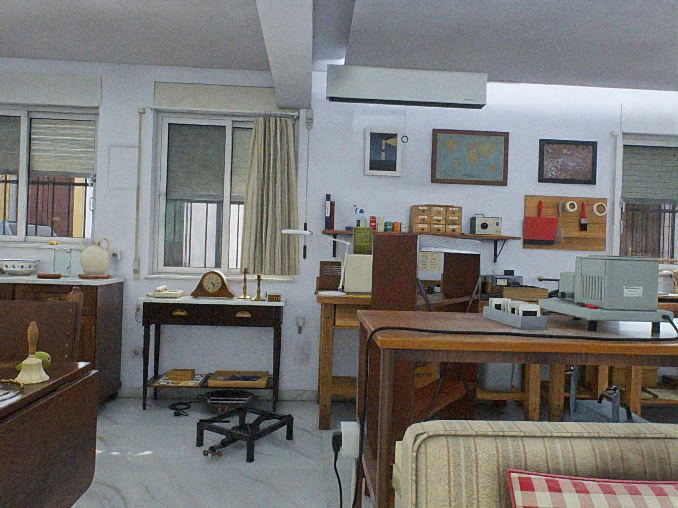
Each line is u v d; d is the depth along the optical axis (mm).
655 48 2906
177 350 3652
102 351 3283
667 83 3464
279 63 2808
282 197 3616
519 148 3787
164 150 3746
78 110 3708
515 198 3786
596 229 3802
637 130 3828
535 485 746
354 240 3337
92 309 3157
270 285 3688
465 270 2915
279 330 3631
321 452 2745
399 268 2191
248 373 3626
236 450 2732
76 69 3609
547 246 3782
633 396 3187
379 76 3336
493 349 926
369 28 2774
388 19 2660
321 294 3083
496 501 797
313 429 3095
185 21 2915
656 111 3836
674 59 3053
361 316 1239
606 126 3823
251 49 3290
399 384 2180
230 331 3673
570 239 3791
